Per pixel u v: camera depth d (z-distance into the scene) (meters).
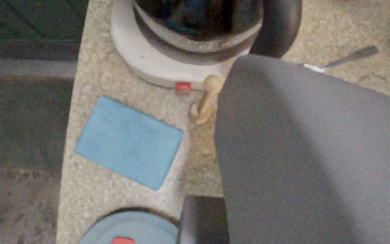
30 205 1.065
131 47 0.212
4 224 1.044
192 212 0.092
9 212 1.055
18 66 1.176
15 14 0.747
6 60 1.180
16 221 1.049
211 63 0.208
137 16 0.214
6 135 1.113
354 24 0.267
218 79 0.136
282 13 0.090
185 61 0.208
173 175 0.233
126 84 0.247
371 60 0.259
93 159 0.207
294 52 0.258
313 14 0.267
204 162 0.236
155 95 0.246
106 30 0.257
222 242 0.080
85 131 0.210
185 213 0.090
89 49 0.253
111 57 0.252
